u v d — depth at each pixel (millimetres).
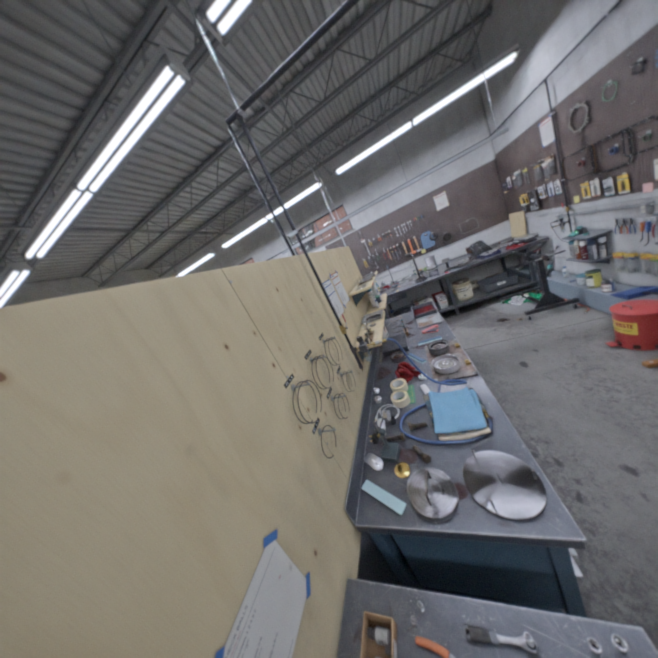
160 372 441
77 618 272
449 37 3011
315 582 602
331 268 1731
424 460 933
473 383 1242
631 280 2325
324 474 794
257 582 469
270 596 483
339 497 827
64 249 3643
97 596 289
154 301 476
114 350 389
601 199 2296
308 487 700
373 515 848
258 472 560
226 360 588
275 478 600
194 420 467
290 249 1241
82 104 1849
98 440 336
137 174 2833
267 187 4781
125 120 1296
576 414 1651
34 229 1822
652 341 1830
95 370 359
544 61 2369
